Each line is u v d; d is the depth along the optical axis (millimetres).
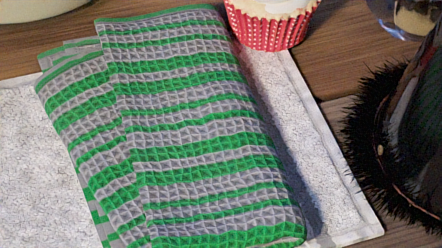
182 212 601
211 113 649
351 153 649
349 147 639
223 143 636
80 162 632
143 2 750
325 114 688
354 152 649
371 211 634
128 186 620
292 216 598
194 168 624
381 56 724
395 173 629
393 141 628
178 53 684
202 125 644
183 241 581
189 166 625
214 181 618
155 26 700
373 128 655
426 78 594
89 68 680
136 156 625
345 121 671
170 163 626
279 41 708
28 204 628
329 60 720
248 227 591
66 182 640
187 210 603
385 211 629
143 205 604
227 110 649
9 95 683
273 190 610
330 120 685
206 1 753
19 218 622
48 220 621
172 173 621
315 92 701
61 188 637
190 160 628
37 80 680
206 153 632
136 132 637
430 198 615
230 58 688
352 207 636
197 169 624
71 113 657
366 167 640
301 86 698
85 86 670
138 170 619
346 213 633
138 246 592
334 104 694
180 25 700
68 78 675
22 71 703
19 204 628
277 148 663
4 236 613
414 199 623
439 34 583
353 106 687
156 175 618
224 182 617
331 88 703
